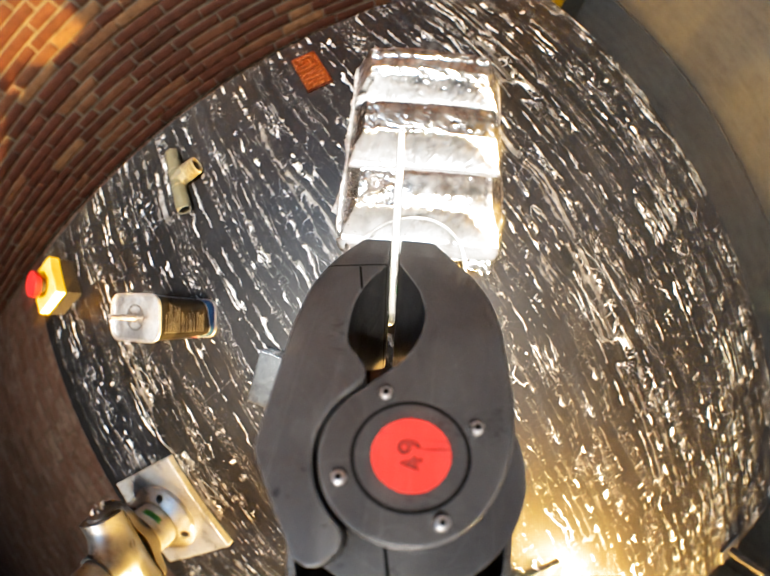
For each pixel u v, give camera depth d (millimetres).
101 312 364
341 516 54
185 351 353
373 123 323
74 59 612
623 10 534
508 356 337
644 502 307
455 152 337
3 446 1133
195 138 378
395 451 65
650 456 314
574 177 351
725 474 296
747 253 568
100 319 363
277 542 328
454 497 57
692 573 276
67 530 1065
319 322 93
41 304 315
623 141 352
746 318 319
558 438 326
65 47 545
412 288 113
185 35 864
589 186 349
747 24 238
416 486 59
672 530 296
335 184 362
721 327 322
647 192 345
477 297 104
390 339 345
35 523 1075
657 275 335
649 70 602
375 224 337
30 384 1152
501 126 360
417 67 327
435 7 382
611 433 322
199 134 378
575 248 344
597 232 344
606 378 329
